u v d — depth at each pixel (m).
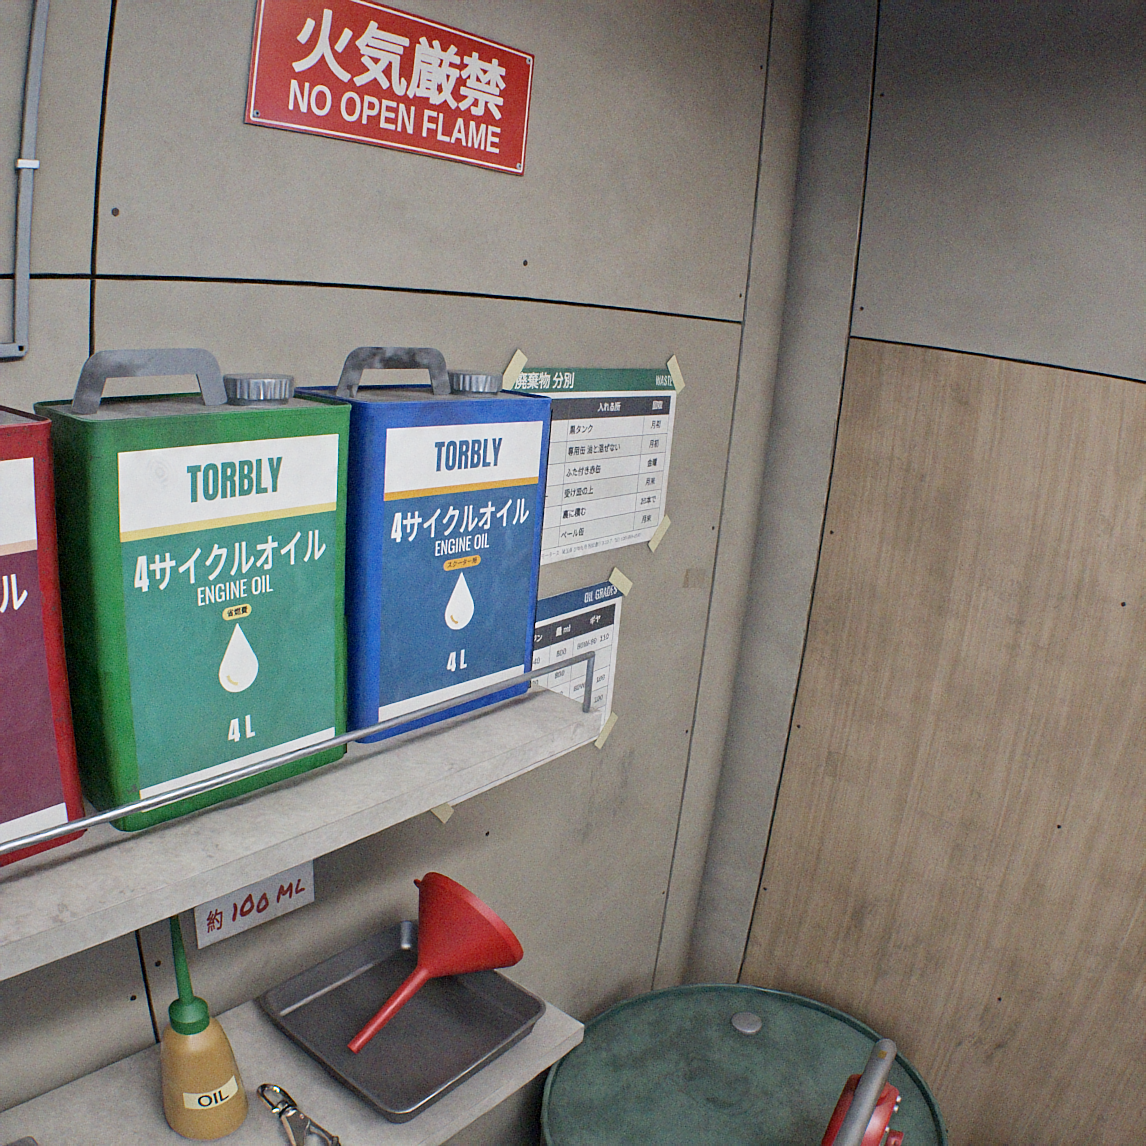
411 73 0.709
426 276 0.785
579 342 0.963
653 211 1.004
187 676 0.518
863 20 1.113
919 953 1.276
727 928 1.501
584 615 1.080
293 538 0.558
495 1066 0.765
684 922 1.514
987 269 1.081
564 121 0.863
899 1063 1.255
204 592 0.515
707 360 1.159
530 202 0.857
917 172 1.115
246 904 0.785
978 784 1.190
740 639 1.405
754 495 1.332
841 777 1.328
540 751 0.701
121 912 0.444
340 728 0.625
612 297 0.986
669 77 0.968
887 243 1.161
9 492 0.420
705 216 1.083
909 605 1.224
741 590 1.369
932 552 1.192
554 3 0.809
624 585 1.128
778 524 1.335
